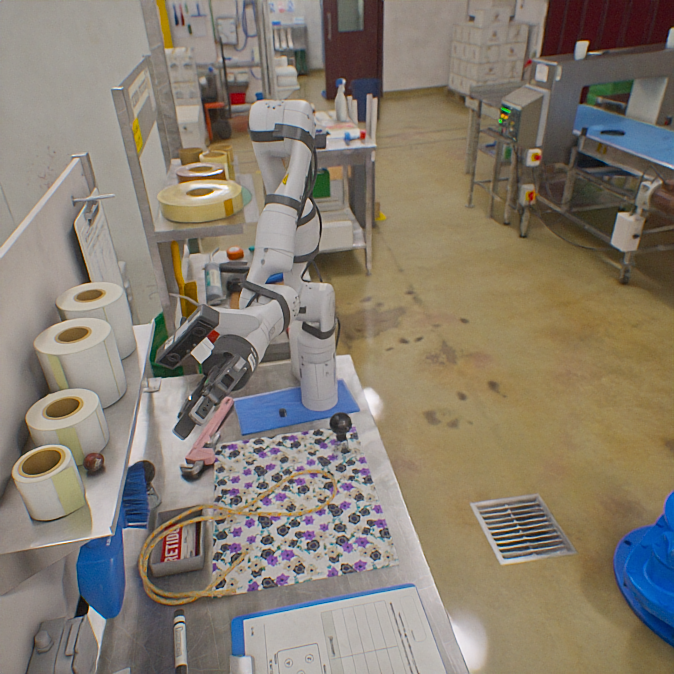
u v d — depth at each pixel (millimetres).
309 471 1261
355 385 1535
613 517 2202
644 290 3694
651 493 2294
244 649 941
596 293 3695
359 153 3860
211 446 1319
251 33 9413
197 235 1550
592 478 2369
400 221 4999
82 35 2772
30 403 821
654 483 2336
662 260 4043
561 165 4330
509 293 3760
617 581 1966
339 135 3878
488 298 3717
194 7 9125
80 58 2816
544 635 1832
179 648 934
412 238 4655
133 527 1085
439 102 9476
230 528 1149
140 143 1579
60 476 653
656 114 4214
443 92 10221
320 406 1437
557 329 3352
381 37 9729
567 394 2836
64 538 649
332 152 3610
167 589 1044
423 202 5387
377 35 9853
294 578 1046
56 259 1006
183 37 9302
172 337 835
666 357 3064
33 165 3017
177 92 7418
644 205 3392
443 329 3417
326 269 4233
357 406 1453
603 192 4630
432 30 9809
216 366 840
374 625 961
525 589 1963
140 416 1470
